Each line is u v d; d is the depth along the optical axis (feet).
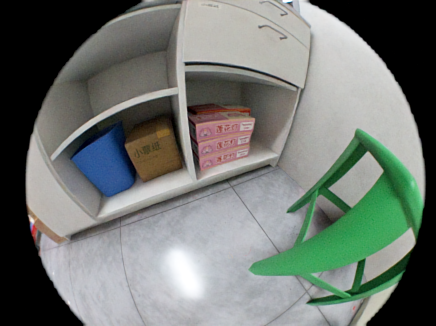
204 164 1.569
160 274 0.903
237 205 1.640
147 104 1.510
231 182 1.943
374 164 0.565
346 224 0.285
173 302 0.692
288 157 2.023
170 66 0.794
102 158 0.788
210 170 1.644
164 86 1.432
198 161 1.545
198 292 0.829
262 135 2.252
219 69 0.686
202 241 1.259
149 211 1.458
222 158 1.666
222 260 1.114
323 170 1.415
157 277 0.868
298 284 0.836
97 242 0.887
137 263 0.920
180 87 0.660
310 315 0.448
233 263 1.093
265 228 1.402
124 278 0.715
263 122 2.072
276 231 1.368
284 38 0.381
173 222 1.393
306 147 1.584
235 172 1.995
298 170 1.901
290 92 1.247
